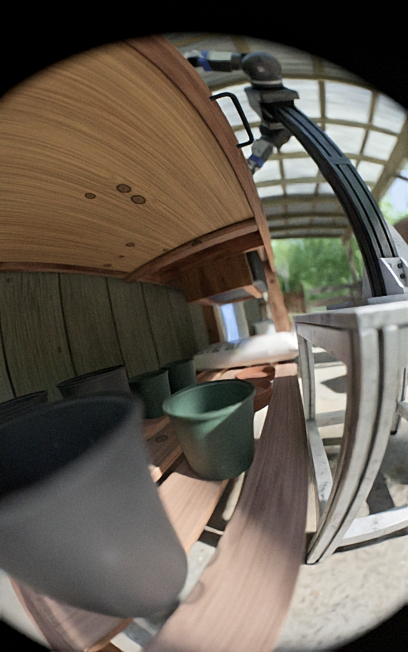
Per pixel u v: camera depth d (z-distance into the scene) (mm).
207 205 312
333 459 425
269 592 51
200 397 311
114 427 144
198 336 1230
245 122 113
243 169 196
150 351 803
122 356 665
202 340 1274
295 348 676
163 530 77
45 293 409
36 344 383
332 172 176
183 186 239
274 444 261
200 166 192
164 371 559
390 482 219
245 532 125
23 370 343
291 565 71
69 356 474
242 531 127
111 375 316
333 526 126
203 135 125
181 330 1053
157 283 853
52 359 424
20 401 249
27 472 104
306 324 317
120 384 336
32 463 113
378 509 179
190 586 172
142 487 72
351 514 114
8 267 270
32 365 367
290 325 4061
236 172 205
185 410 296
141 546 54
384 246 171
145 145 129
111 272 592
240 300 1126
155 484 94
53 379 419
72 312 493
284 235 3674
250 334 2825
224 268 700
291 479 178
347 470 118
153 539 64
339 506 122
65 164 110
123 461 63
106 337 606
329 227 2677
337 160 145
